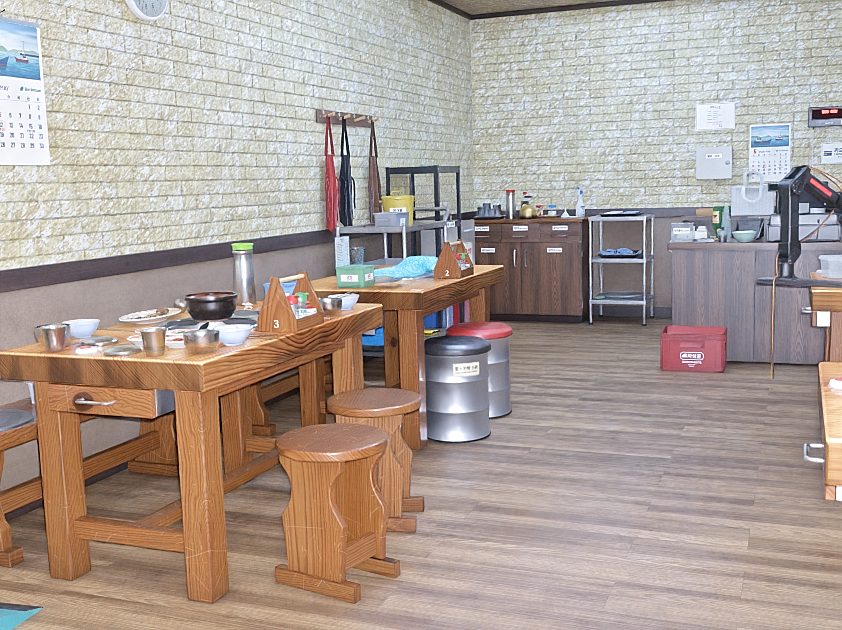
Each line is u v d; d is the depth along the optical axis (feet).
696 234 20.092
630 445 13.725
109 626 8.514
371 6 20.637
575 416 15.486
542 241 25.257
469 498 11.649
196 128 14.748
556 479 12.280
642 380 18.049
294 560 9.189
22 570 9.841
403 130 22.472
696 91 24.839
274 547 10.259
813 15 23.565
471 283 15.147
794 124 24.054
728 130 24.654
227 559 9.119
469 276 15.065
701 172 24.787
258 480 12.618
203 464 8.725
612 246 26.167
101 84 12.724
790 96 24.002
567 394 17.074
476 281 15.382
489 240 25.800
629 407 15.977
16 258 11.436
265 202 16.706
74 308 12.338
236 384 9.362
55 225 11.991
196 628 8.424
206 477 8.753
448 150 25.384
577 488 11.900
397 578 9.358
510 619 8.414
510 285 25.751
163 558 10.047
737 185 24.757
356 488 9.487
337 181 19.299
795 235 12.579
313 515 8.974
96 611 8.826
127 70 13.217
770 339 19.129
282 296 9.799
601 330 24.057
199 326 10.968
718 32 24.426
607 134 25.813
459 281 14.605
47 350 9.050
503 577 9.306
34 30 11.549
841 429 5.522
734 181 24.767
